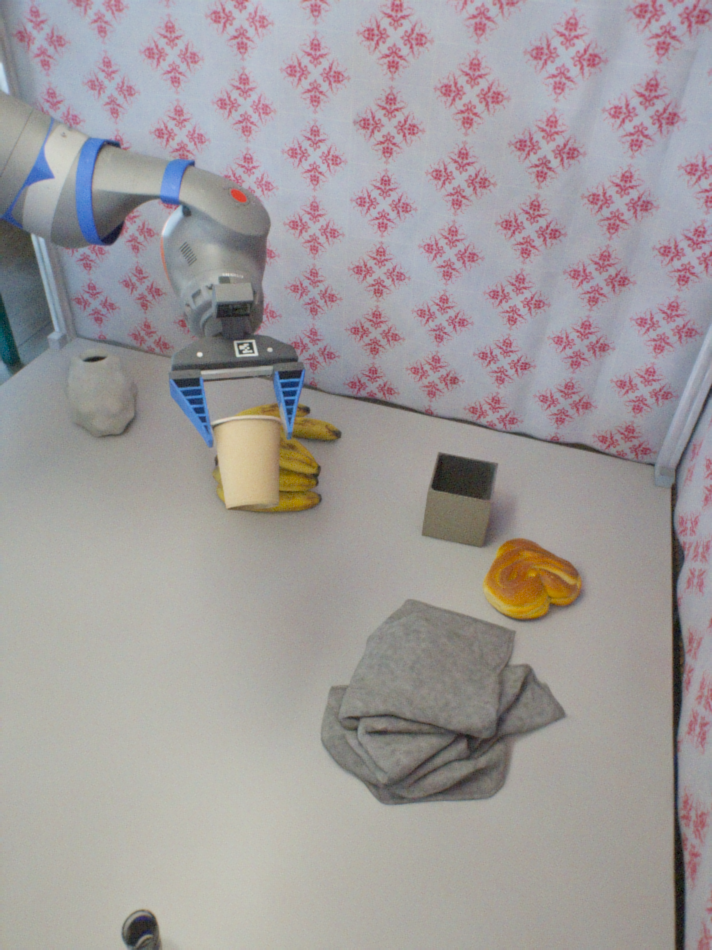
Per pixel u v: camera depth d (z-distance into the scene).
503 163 1.140
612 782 0.899
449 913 0.780
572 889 0.803
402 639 0.965
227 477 0.787
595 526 1.243
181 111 1.255
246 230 0.879
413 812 0.860
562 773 0.904
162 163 0.870
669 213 1.113
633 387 1.298
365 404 1.485
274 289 1.406
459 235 1.225
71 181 0.840
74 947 0.741
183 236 0.888
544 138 1.099
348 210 1.263
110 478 1.281
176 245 0.894
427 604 1.090
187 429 1.396
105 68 1.245
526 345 1.310
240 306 0.806
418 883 0.801
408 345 1.397
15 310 3.325
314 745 0.918
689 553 1.146
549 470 1.351
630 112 1.045
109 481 1.274
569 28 1.005
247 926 0.762
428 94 1.116
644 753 0.930
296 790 0.873
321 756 0.907
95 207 0.854
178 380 0.816
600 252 1.175
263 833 0.834
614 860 0.828
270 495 0.788
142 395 1.474
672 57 0.990
